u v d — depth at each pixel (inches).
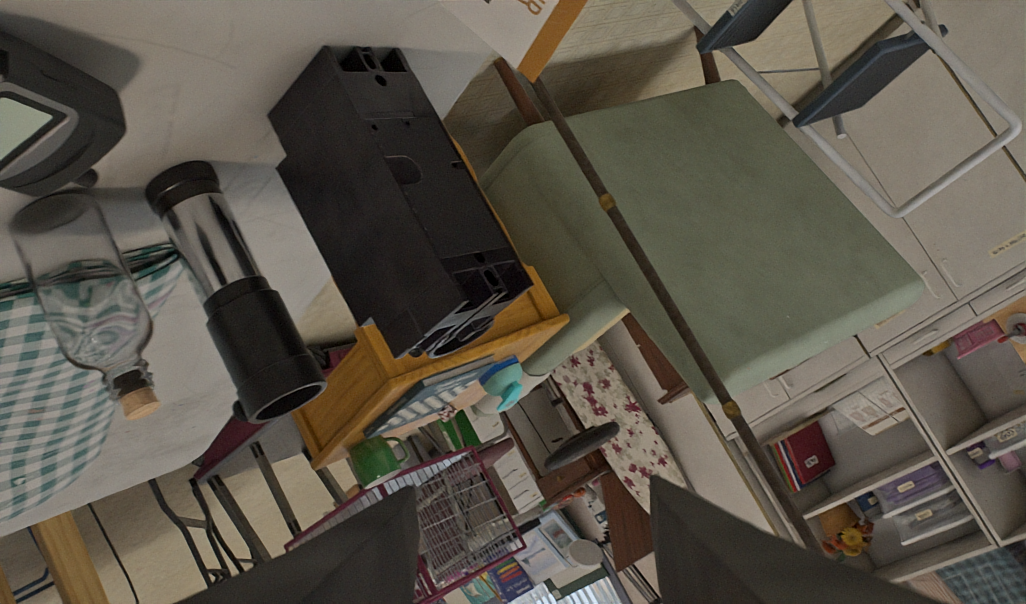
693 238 90.81
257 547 149.76
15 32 14.59
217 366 31.80
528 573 258.36
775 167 101.63
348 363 82.98
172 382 31.04
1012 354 155.59
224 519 223.34
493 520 151.11
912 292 98.14
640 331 153.22
